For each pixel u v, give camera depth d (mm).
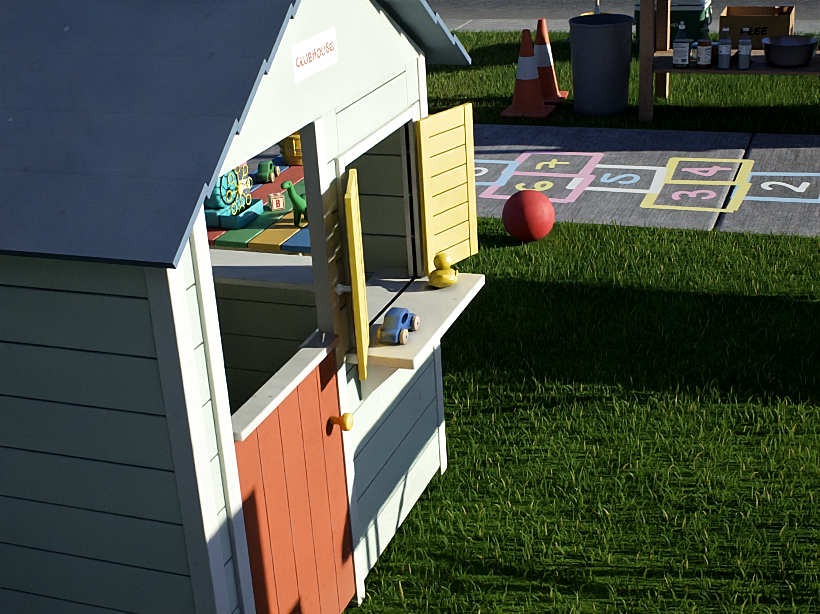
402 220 3075
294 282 3116
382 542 2921
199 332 2028
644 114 6551
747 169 5665
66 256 1838
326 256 2461
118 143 1949
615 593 2760
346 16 2466
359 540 2753
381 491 2886
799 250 4670
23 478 2205
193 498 2075
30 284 2026
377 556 2897
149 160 1911
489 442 3438
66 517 2205
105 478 2134
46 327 2049
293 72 2264
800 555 2858
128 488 2124
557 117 6695
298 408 2401
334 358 2548
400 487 3007
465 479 3232
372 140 2631
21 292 2039
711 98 6919
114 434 2088
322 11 2359
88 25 2161
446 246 3014
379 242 3122
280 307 3304
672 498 3121
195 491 2067
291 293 3274
